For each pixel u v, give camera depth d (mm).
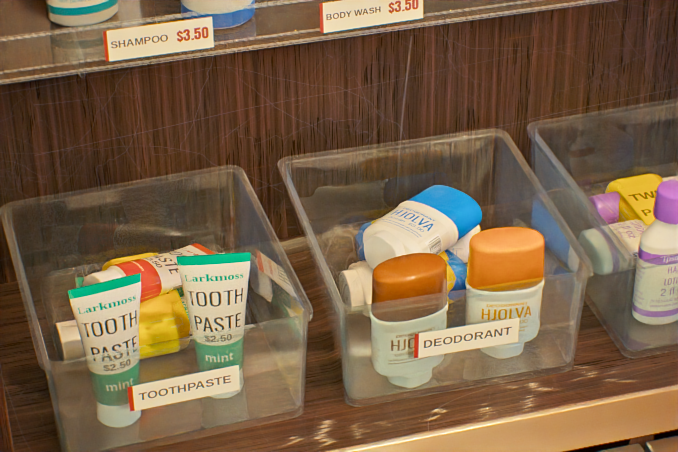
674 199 1109
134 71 1157
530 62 1239
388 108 1228
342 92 1210
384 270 1069
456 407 1100
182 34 955
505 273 1097
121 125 1177
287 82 1194
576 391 1112
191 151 1203
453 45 1213
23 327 1177
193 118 1189
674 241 1126
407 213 1180
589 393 1110
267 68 1183
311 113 1213
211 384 1051
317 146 1229
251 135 1209
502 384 1119
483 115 1253
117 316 1045
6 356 1150
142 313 1129
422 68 1217
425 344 1079
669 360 1138
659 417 1123
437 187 1211
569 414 1099
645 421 1121
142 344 1124
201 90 1179
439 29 1203
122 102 1167
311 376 1128
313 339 1162
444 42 1210
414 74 1218
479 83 1237
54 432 1084
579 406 1099
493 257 1091
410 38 1201
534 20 1220
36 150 1170
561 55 1243
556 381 1121
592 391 1112
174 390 1044
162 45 955
